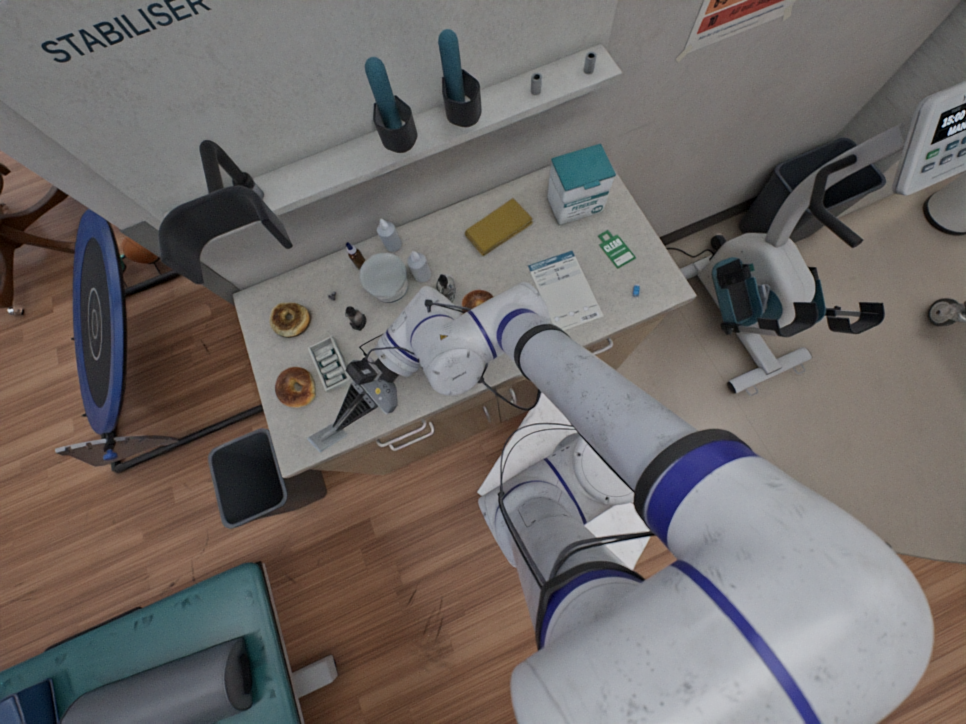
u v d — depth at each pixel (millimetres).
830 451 1769
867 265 1996
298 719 1152
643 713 227
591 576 352
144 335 2102
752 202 2060
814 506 280
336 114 776
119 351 1394
